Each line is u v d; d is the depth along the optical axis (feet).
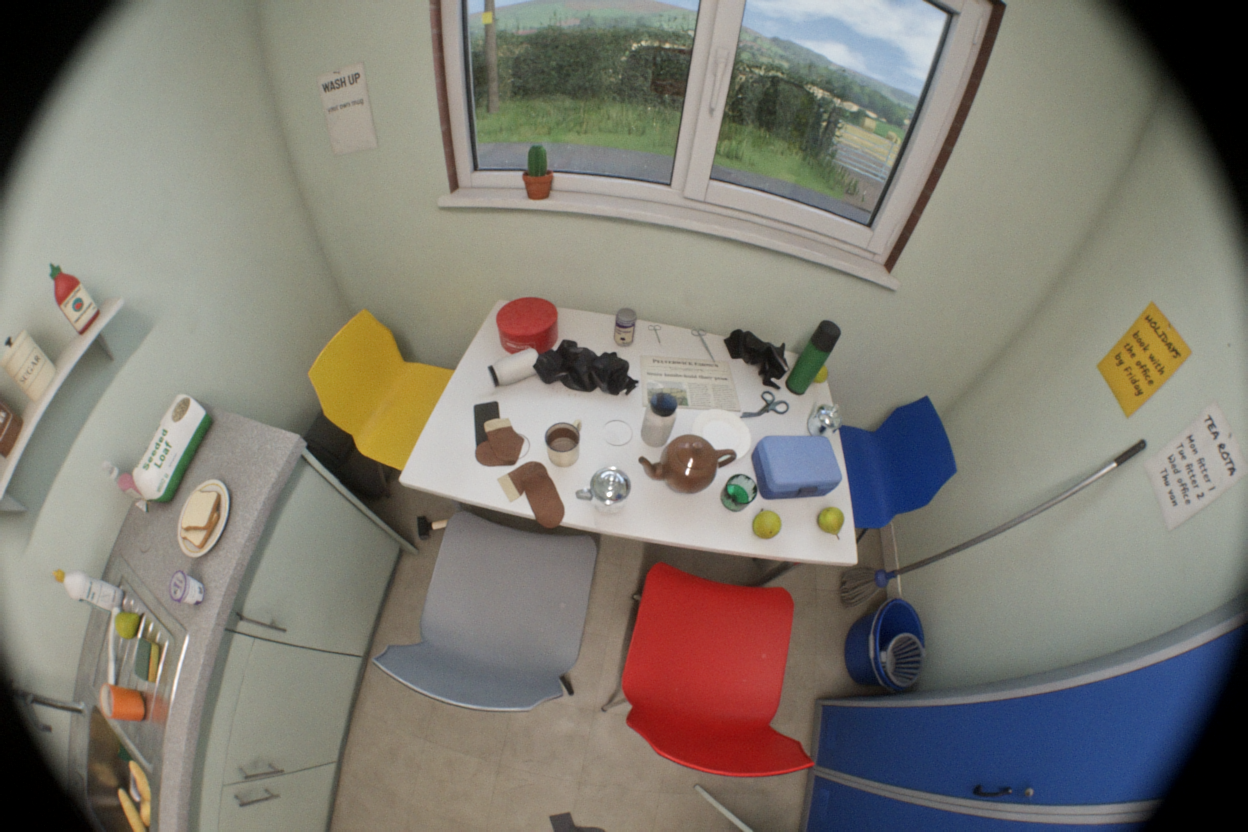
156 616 1.224
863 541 5.288
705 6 1.679
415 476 2.854
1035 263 2.222
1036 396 2.645
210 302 2.361
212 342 2.510
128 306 1.387
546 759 3.370
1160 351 0.957
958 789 1.276
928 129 1.882
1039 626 1.966
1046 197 1.670
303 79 1.956
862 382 4.293
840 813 2.307
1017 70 0.988
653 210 3.114
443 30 1.922
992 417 3.366
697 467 2.668
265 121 2.110
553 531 5.128
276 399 3.654
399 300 4.497
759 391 3.691
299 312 3.757
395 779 2.881
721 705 2.742
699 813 3.010
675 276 3.704
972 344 3.318
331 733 2.578
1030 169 1.580
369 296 4.484
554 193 3.230
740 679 2.892
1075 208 1.538
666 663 2.967
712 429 3.344
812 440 3.012
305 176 2.932
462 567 3.296
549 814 2.933
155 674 0.979
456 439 3.092
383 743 3.138
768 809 2.989
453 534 3.432
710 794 3.167
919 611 3.952
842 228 2.932
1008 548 2.741
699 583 3.435
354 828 2.284
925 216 2.447
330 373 3.439
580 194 3.240
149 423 1.833
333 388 3.507
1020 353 2.911
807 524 2.877
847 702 3.202
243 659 1.674
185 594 1.279
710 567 4.981
